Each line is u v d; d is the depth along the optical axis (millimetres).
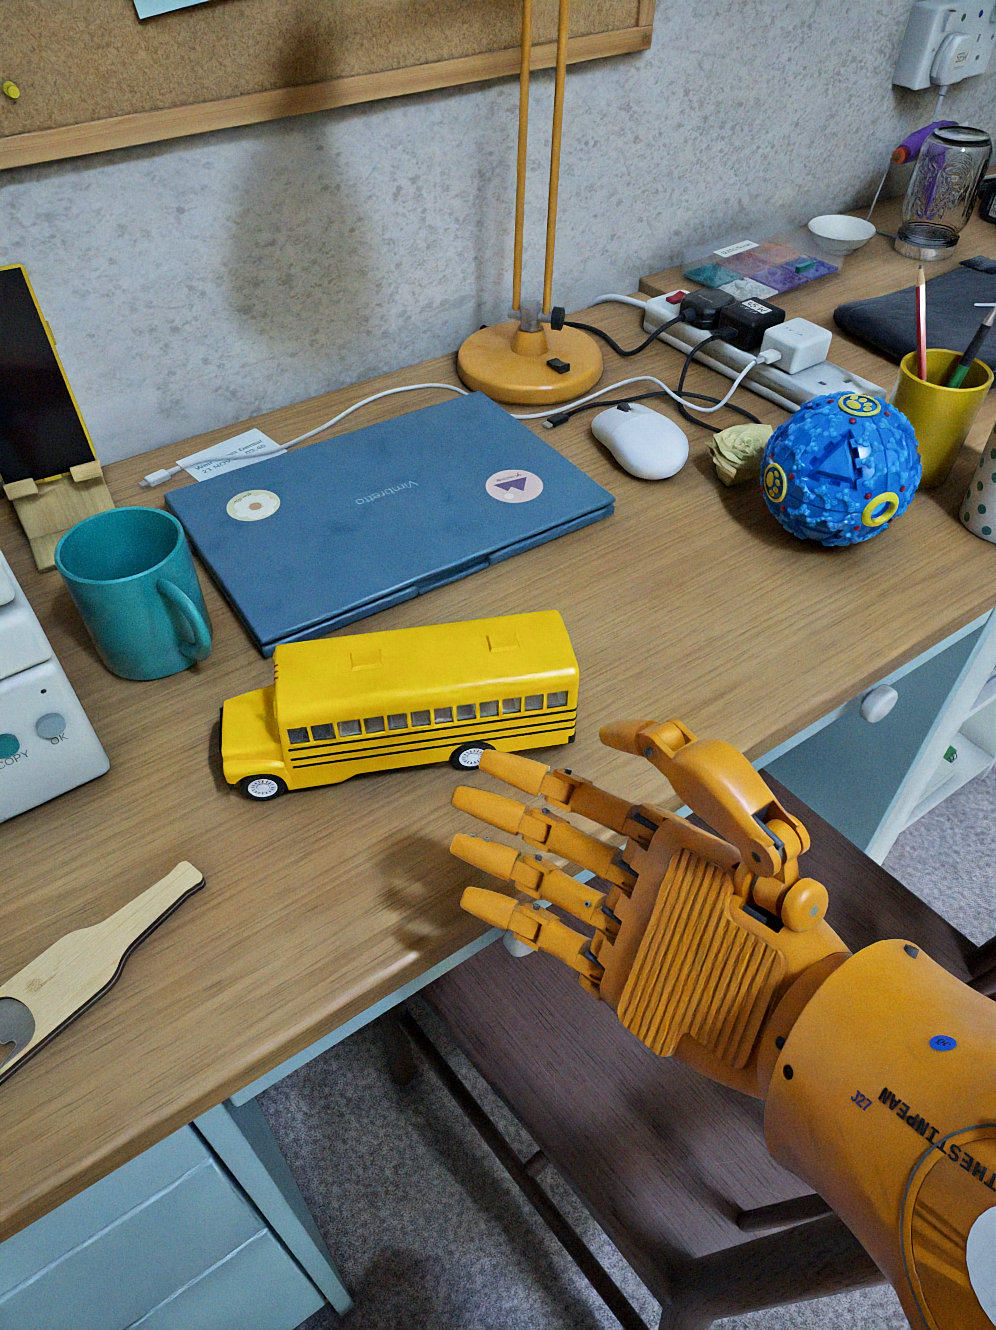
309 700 503
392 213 859
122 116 674
